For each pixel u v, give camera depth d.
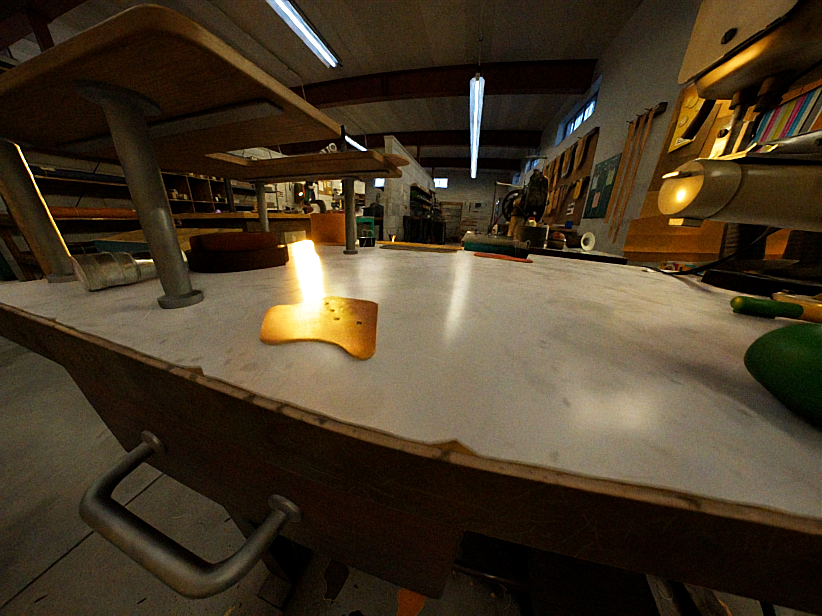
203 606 0.401
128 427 0.130
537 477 0.051
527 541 0.062
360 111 4.062
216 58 0.076
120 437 0.148
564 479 0.050
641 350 0.111
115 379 0.101
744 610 0.413
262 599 0.400
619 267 0.433
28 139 0.142
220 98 0.104
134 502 0.553
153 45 0.068
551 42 2.167
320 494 0.085
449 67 2.709
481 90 2.612
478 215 9.236
